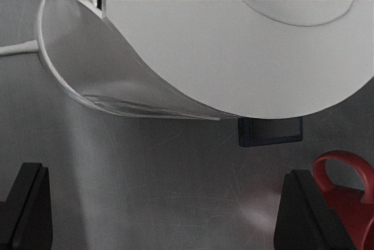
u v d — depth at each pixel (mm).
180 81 185
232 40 193
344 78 216
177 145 431
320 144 493
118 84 237
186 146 435
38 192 141
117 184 411
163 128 425
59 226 393
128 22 176
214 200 448
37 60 381
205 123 441
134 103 263
